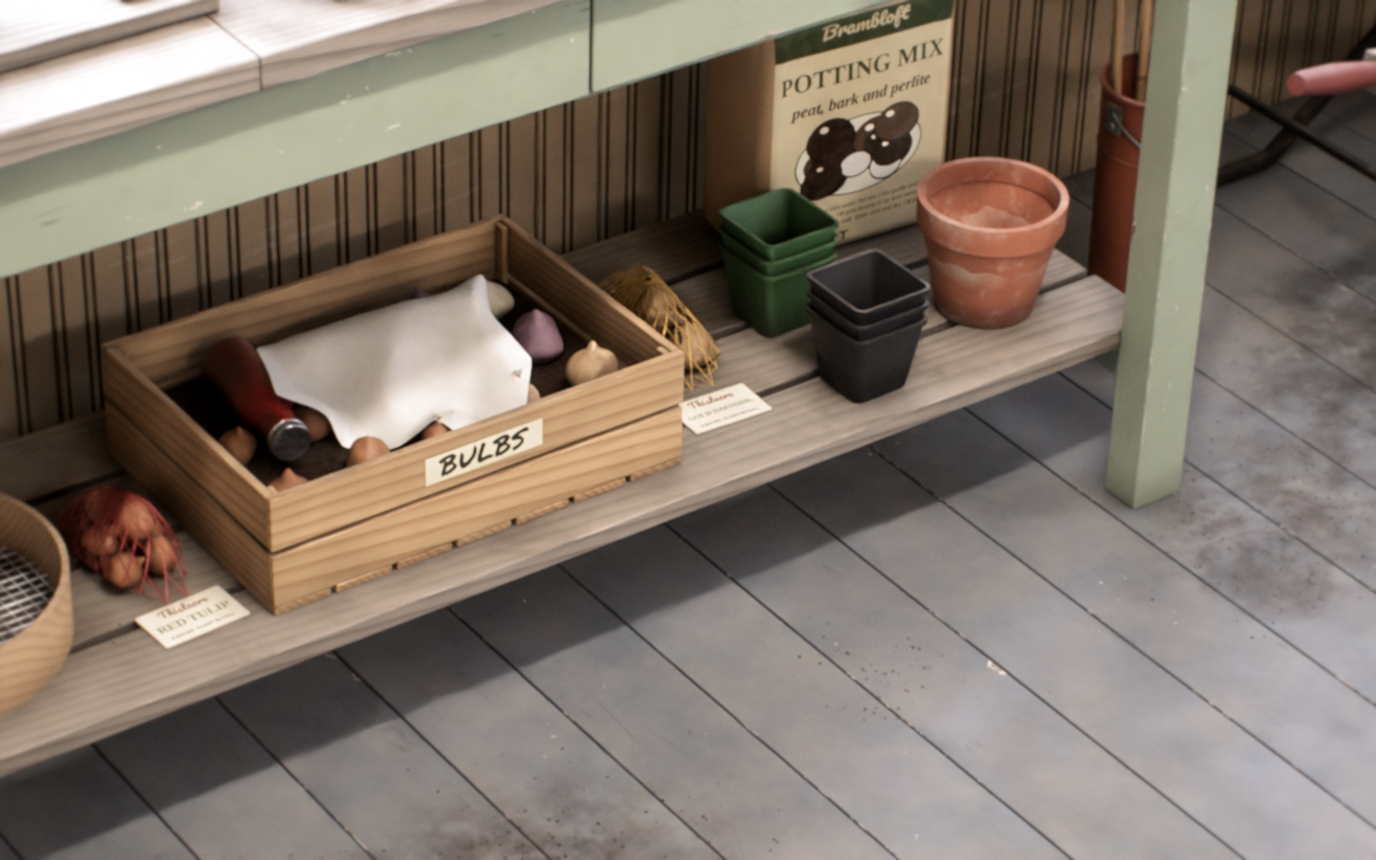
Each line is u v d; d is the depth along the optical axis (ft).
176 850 11.614
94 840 11.643
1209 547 13.103
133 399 11.909
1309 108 15.190
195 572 11.710
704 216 13.603
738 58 12.945
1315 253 14.786
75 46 9.927
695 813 11.830
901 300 12.398
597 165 13.677
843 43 12.938
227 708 12.211
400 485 11.578
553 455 11.911
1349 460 13.581
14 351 12.525
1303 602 12.852
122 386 11.950
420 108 10.494
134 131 9.951
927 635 12.638
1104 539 13.130
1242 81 15.603
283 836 11.683
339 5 10.209
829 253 12.844
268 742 12.068
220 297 12.927
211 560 11.765
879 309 12.355
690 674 12.424
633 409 12.025
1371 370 14.083
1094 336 12.995
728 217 12.807
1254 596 12.873
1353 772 12.090
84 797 11.814
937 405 12.644
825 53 12.918
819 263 12.816
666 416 12.130
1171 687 12.436
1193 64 12.327
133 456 12.056
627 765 12.020
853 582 12.878
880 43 13.027
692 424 12.457
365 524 11.570
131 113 9.794
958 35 14.471
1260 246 14.819
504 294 12.543
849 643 12.589
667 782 11.954
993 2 14.497
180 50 9.971
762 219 12.966
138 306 12.739
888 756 12.094
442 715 12.208
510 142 13.375
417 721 12.178
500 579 11.798
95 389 12.797
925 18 13.085
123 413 12.039
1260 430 13.729
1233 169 15.192
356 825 11.737
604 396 11.919
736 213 12.888
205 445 11.555
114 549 11.625
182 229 12.689
